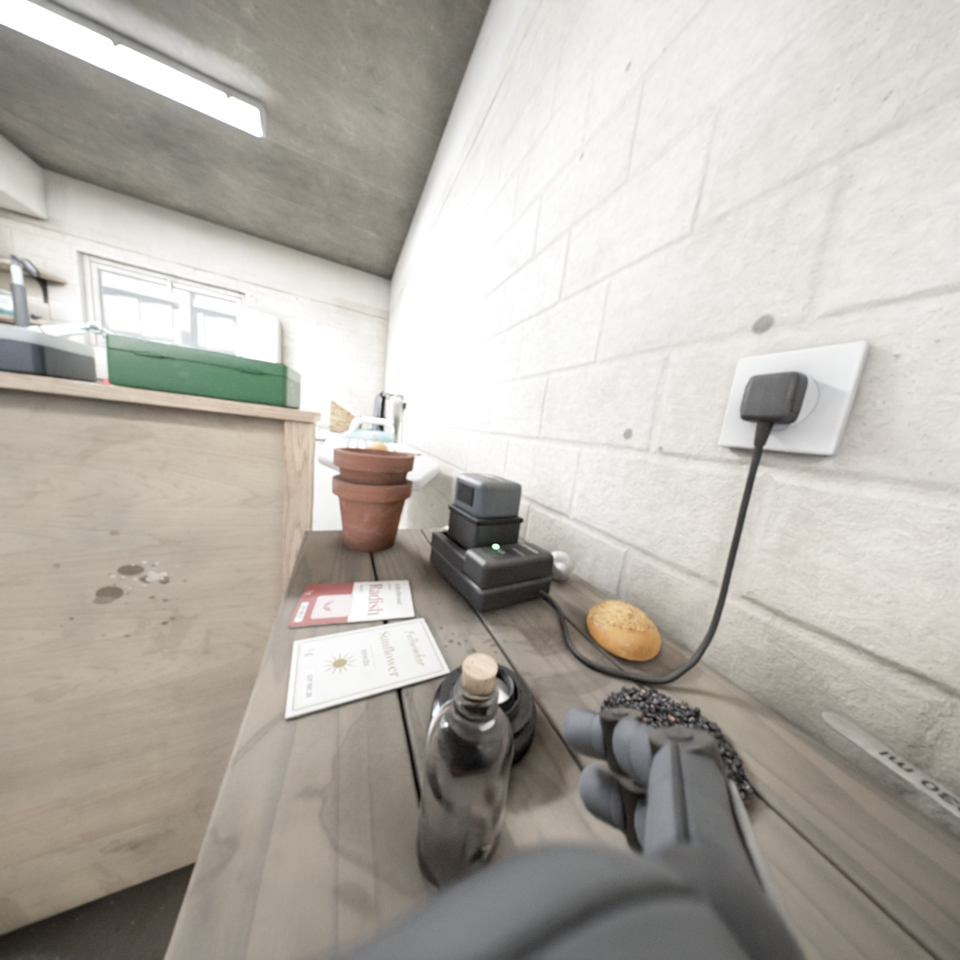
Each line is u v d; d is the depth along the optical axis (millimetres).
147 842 626
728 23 330
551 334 594
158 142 1633
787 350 275
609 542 447
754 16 309
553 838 162
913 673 209
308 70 1194
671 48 390
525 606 383
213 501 561
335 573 403
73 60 1270
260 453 576
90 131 1619
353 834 154
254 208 2082
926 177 212
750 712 262
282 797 165
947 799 157
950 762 195
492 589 354
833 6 257
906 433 215
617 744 76
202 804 655
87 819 576
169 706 595
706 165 345
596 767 93
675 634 355
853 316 240
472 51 1068
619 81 465
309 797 166
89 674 536
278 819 156
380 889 137
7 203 1863
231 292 2479
